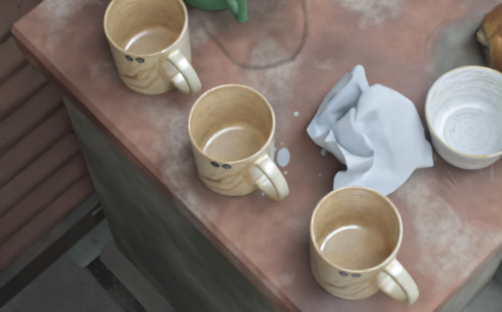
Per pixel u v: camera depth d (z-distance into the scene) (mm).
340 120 1136
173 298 1802
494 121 1183
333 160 1174
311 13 1254
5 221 1721
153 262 1724
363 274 1037
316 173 1168
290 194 1158
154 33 1239
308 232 1139
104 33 1248
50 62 1233
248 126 1182
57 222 1841
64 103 1596
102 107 1207
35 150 1622
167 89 1209
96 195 1879
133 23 1224
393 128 1142
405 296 1074
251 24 1248
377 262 1117
